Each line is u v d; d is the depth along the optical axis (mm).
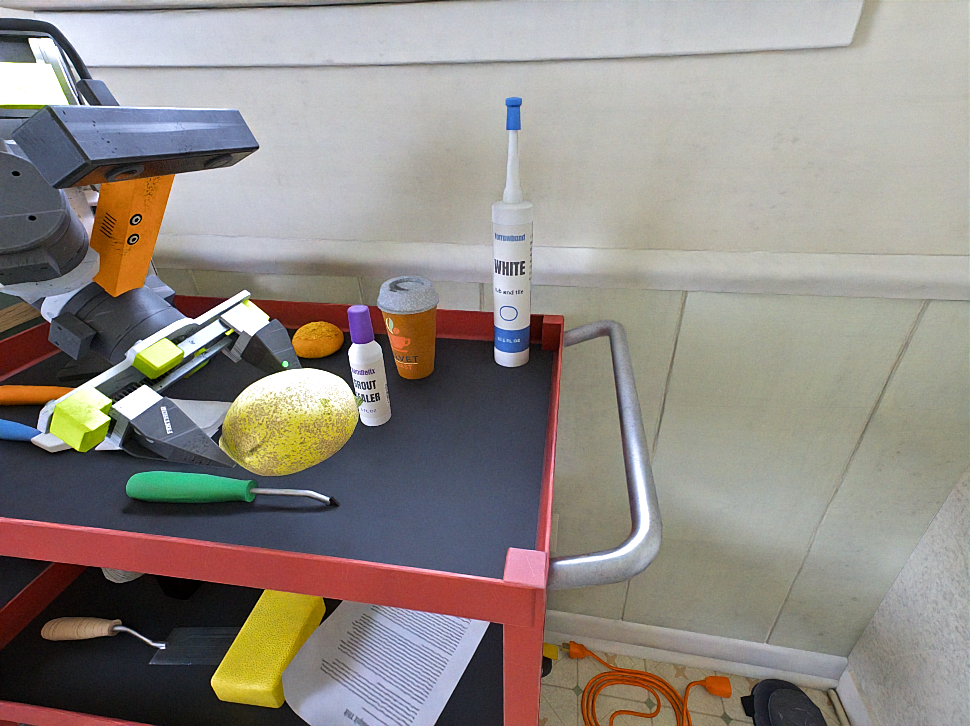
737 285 678
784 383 749
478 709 590
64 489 469
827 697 1052
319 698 604
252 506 443
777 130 590
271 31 616
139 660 652
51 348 710
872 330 687
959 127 563
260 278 811
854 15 519
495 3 562
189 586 721
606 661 1116
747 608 1014
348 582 349
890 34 533
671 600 1043
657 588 1031
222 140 296
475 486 458
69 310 311
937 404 726
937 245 625
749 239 657
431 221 717
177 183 755
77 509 446
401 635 669
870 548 881
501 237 567
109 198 283
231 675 591
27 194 259
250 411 318
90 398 283
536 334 710
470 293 760
